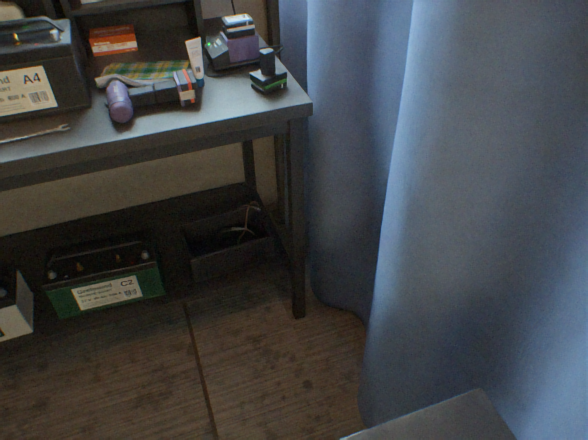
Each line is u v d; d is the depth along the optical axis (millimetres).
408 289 1045
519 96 694
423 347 1123
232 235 1874
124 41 1495
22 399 1641
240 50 1390
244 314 1881
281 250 1892
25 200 1925
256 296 1945
